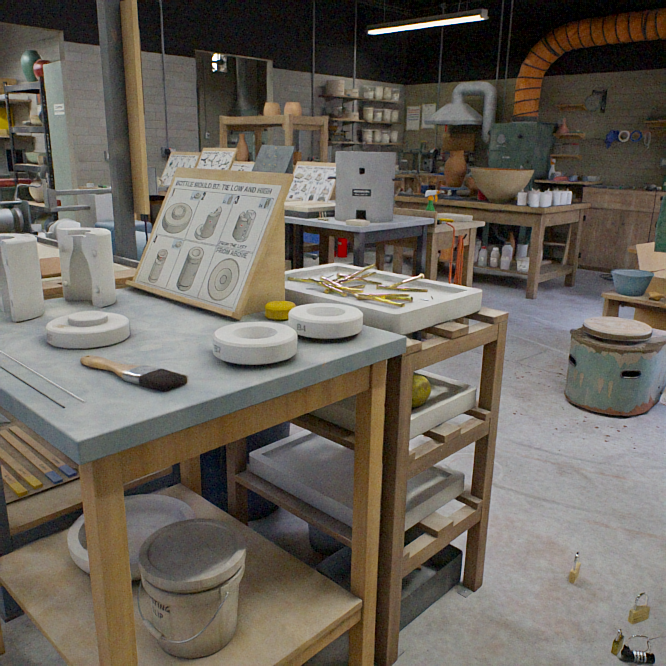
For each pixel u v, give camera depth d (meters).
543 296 5.529
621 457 2.645
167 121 6.129
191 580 1.184
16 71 7.354
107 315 1.281
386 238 3.693
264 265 1.444
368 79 8.027
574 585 1.862
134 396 0.963
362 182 3.570
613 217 6.473
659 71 6.441
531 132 6.965
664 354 3.075
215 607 1.236
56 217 6.353
